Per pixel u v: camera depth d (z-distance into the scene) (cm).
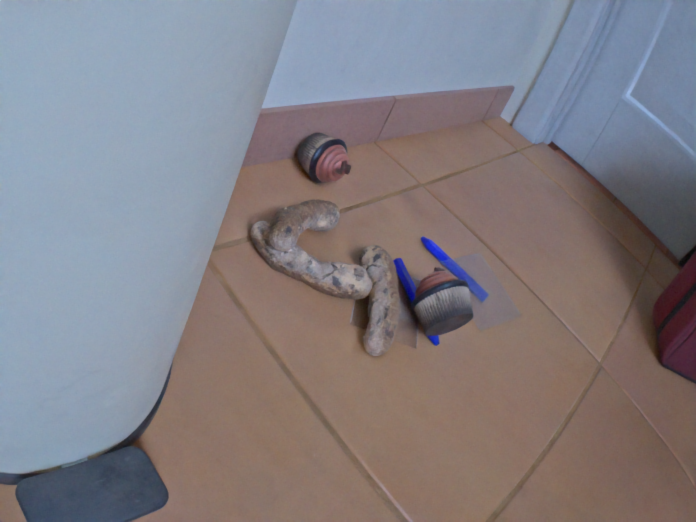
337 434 37.7
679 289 50.9
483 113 100.7
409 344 47.4
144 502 25.9
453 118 92.9
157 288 20.0
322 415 39.1
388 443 37.3
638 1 79.7
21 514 25.9
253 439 35.7
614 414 41.7
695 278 47.9
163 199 16.4
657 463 34.1
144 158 14.5
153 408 33.6
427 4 67.2
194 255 21.6
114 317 19.0
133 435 31.5
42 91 11.4
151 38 12.1
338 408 39.7
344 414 39.3
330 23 59.1
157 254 18.3
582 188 90.5
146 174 15.0
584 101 96.3
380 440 37.5
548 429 39.8
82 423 24.0
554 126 101.5
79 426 24.1
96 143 13.1
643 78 82.7
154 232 17.2
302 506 31.3
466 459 36.5
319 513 31.0
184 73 13.5
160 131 14.3
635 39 82.3
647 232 83.5
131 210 15.6
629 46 84.0
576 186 90.3
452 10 71.7
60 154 12.7
